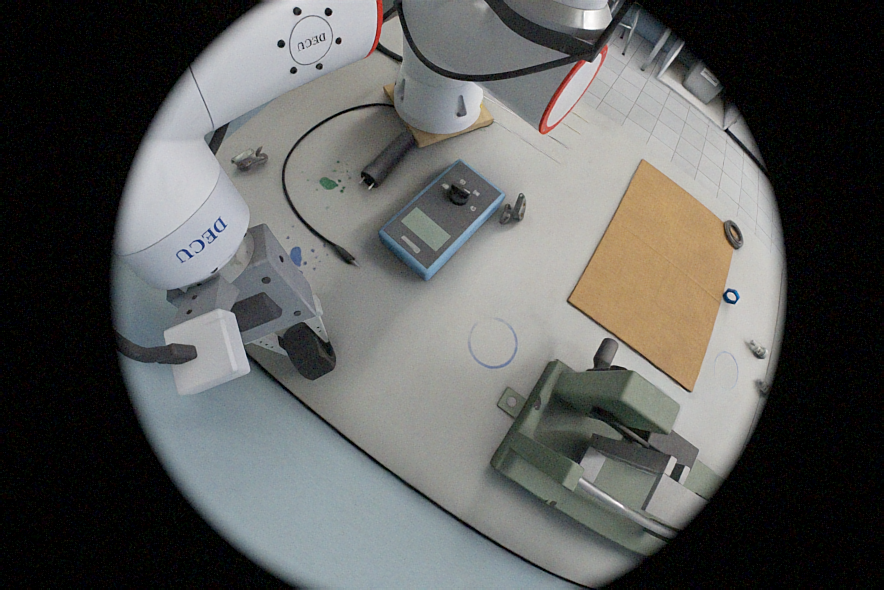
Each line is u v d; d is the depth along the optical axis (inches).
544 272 16.69
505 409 14.13
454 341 15.05
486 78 10.88
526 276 16.50
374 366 14.29
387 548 7.49
